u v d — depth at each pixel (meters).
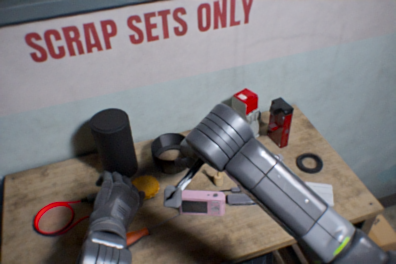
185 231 0.779
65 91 0.822
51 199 0.848
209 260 0.731
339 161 0.909
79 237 0.775
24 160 0.903
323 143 0.955
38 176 0.899
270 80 0.994
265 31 0.890
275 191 0.481
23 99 0.802
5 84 0.768
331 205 0.811
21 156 0.893
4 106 0.798
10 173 0.914
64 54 0.767
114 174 0.726
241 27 0.862
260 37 0.897
